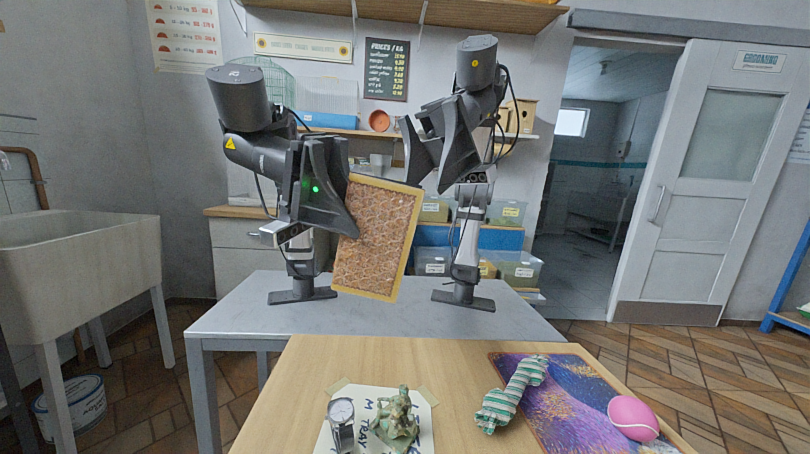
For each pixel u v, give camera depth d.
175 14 1.630
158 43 1.663
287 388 0.472
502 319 0.770
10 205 1.153
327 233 1.896
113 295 1.100
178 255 1.990
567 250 4.379
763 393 1.606
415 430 0.396
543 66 1.791
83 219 1.286
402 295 0.869
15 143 1.159
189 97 1.743
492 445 0.400
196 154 1.827
